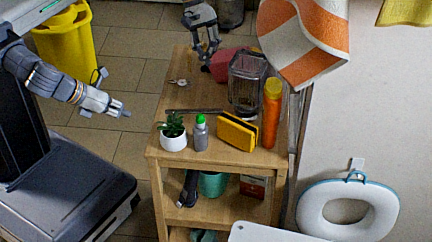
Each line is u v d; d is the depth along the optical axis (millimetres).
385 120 1227
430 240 1555
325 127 1267
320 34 970
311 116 1246
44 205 1959
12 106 1856
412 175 1355
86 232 1946
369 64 1115
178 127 1371
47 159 2125
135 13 3372
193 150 1435
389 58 1097
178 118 1393
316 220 1460
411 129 1237
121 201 2066
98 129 2613
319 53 1103
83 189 2012
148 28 3248
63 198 1982
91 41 2695
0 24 1114
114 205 2050
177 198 1710
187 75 1668
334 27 959
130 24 3281
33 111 1957
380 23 935
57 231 1877
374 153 1312
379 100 1184
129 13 3372
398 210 1392
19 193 2001
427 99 1165
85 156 2135
